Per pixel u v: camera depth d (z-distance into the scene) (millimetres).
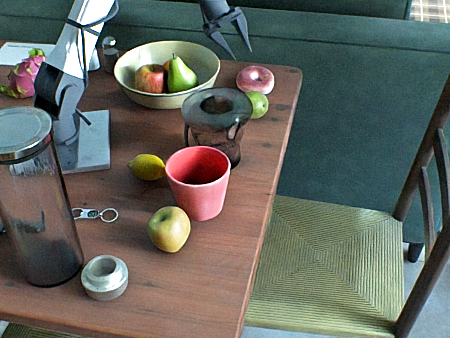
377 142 1599
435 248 1035
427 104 1493
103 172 1144
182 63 1269
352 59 1463
